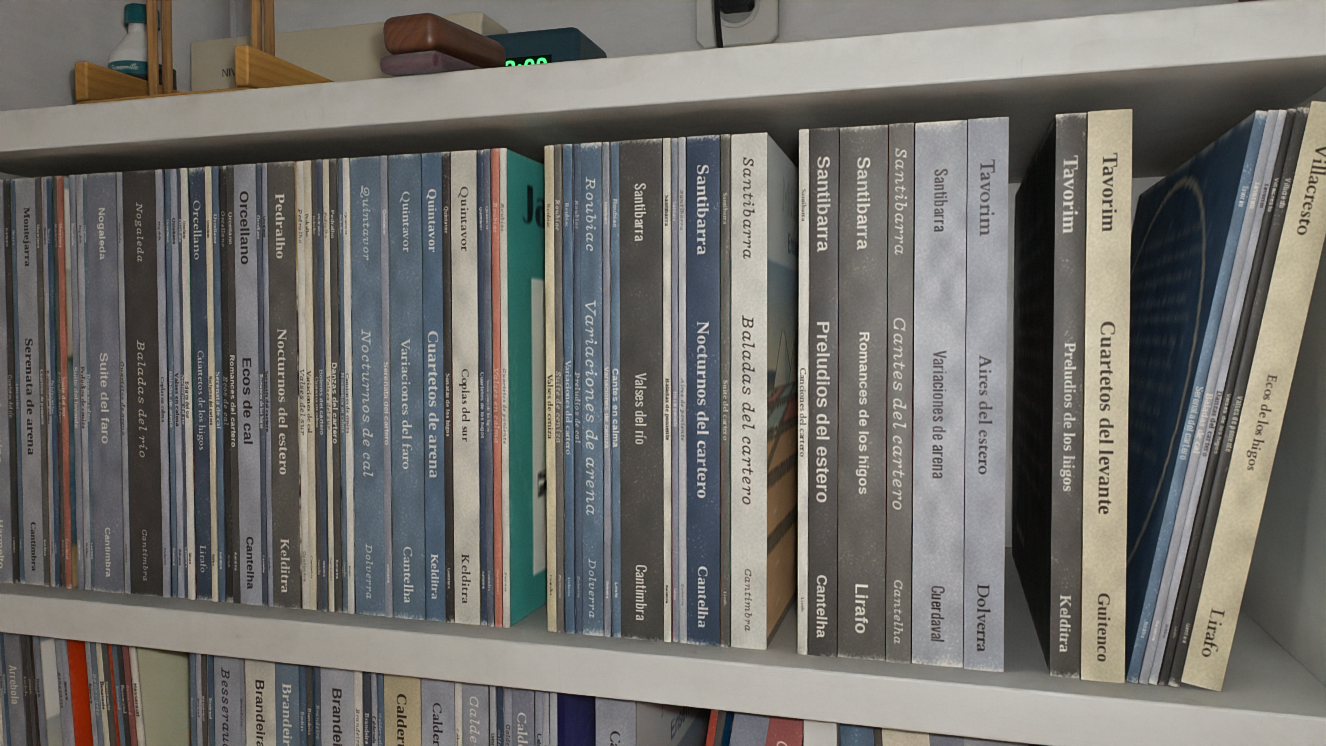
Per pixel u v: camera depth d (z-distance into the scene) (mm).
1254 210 509
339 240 665
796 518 710
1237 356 513
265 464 687
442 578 651
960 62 522
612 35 995
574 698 659
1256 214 509
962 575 557
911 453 561
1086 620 537
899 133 557
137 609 690
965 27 521
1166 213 684
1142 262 736
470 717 647
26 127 704
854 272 568
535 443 676
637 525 609
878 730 573
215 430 699
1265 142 506
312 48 945
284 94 642
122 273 717
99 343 723
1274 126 505
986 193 545
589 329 614
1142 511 576
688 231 595
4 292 749
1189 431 521
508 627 637
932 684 537
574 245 617
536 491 678
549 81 589
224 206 690
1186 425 521
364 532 666
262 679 694
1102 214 528
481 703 644
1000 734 528
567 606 625
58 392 739
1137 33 498
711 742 602
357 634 639
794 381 695
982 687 530
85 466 732
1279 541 599
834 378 572
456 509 646
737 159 586
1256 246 510
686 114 598
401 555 658
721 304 590
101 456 726
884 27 919
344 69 936
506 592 636
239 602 697
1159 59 495
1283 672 550
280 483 682
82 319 729
